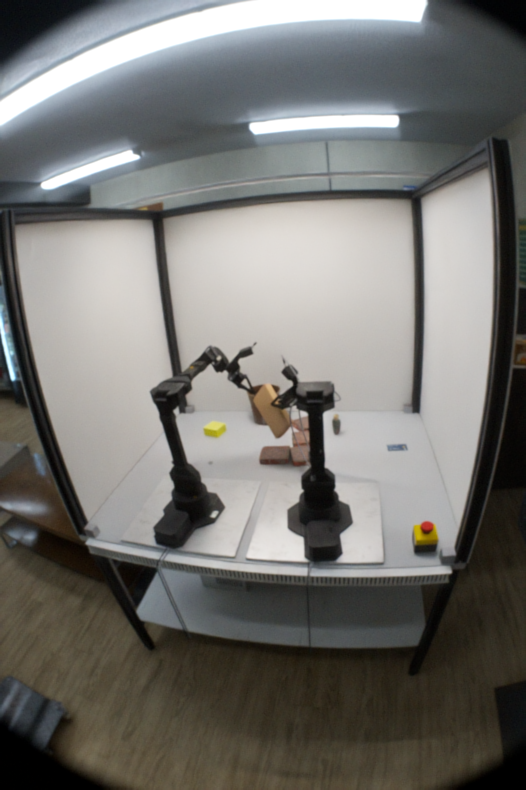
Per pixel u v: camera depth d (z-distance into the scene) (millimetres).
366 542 1068
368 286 1692
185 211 1638
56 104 1497
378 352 1802
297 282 1736
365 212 1563
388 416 1845
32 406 963
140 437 1638
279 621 1390
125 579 1689
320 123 2668
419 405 1826
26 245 900
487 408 771
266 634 1329
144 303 1664
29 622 1478
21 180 2772
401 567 969
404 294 1677
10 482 2017
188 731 1047
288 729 1067
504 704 962
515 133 2143
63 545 1894
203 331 1898
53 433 1025
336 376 1881
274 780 837
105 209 1228
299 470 1481
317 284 1726
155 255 1738
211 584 1571
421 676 1226
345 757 916
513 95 1619
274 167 3660
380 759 882
